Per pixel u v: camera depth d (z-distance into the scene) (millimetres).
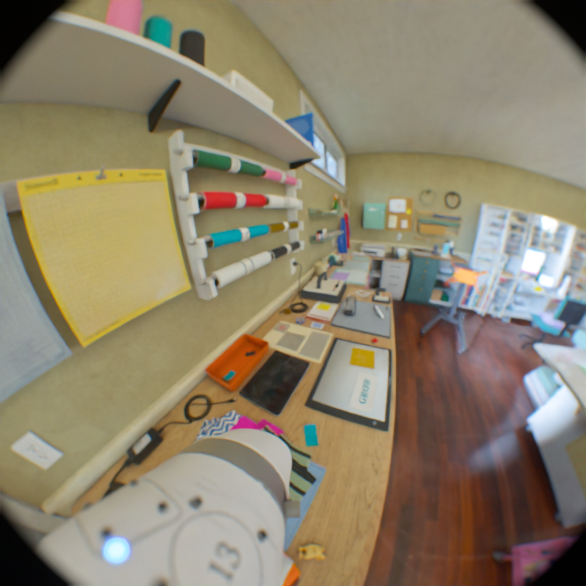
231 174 572
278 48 504
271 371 598
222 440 74
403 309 2510
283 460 90
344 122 1446
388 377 529
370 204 2529
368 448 336
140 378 363
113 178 219
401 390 1285
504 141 890
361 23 312
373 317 873
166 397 424
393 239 2781
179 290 437
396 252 2663
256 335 810
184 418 411
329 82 826
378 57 524
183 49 161
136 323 357
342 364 610
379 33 351
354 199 2788
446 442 783
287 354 677
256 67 467
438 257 2117
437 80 569
